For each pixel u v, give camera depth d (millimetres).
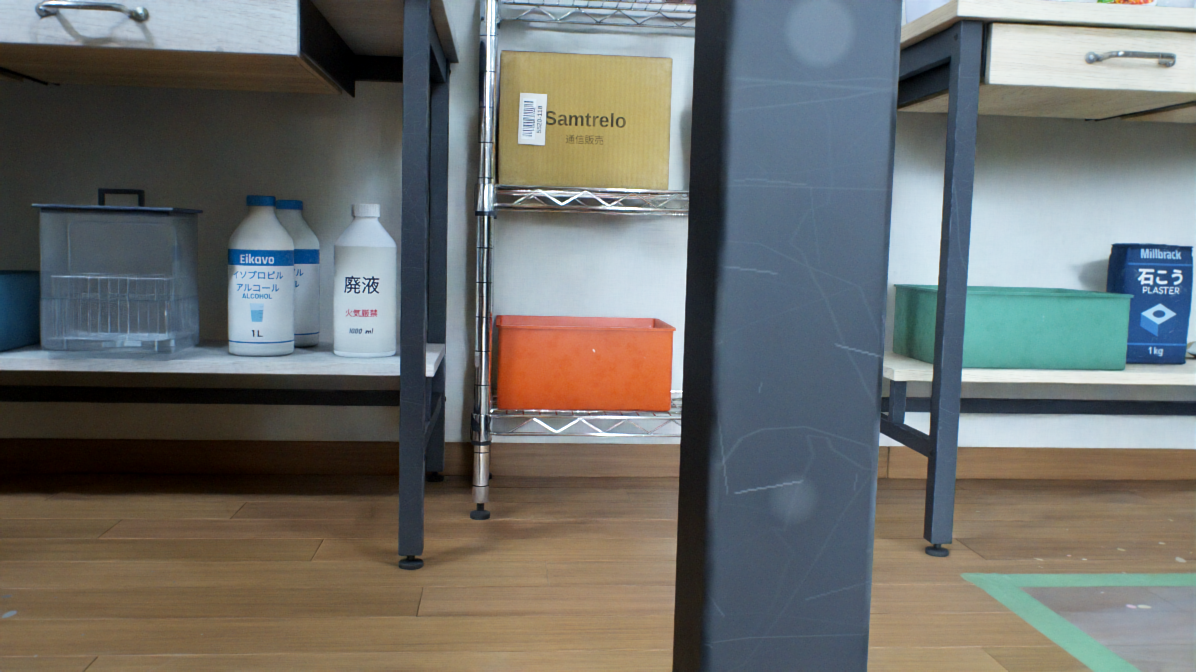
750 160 171
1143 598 1296
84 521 1503
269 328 1516
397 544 1434
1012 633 1166
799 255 174
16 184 1740
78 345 1420
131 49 1243
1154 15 1380
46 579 1255
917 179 1883
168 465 1800
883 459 1919
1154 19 1381
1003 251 1911
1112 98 1543
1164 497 1836
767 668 180
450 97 1793
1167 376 1633
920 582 1334
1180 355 1759
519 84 1561
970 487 1872
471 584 1279
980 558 1444
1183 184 1931
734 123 170
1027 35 1383
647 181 1592
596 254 1842
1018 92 1509
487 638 1109
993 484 1901
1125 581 1359
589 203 1832
